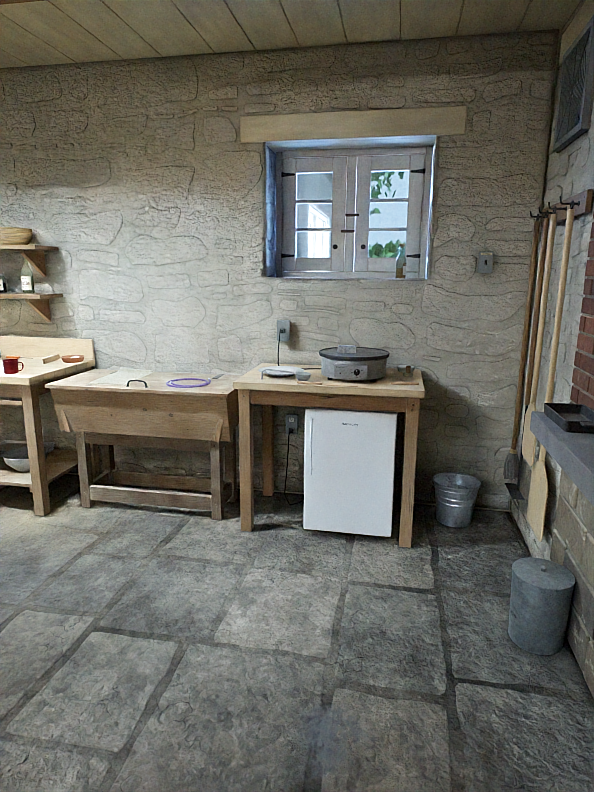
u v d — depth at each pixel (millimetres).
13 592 2485
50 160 3451
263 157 3192
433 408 3345
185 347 3558
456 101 2941
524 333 2904
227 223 3328
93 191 3445
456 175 3024
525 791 1549
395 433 2812
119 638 2179
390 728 1759
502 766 1628
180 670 2008
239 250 3351
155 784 1560
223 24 2765
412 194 3329
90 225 3493
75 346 3671
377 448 2846
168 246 3428
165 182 3336
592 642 1932
